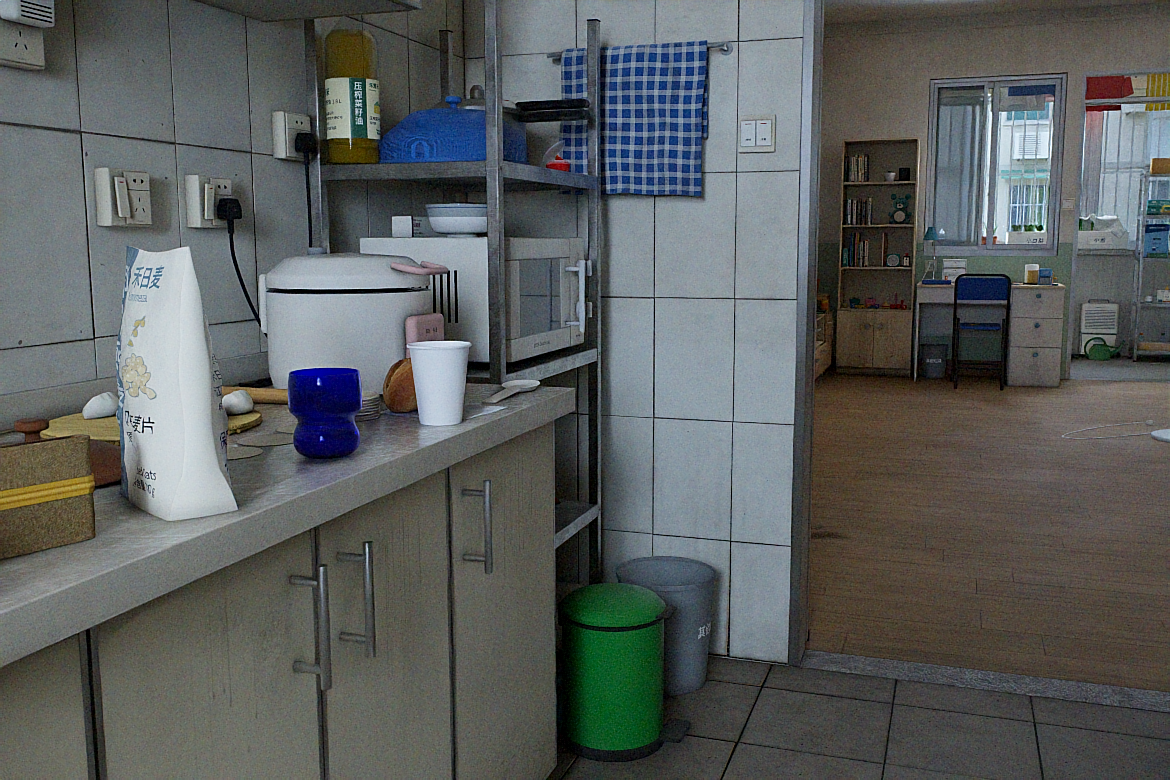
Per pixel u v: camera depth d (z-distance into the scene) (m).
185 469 0.992
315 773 1.207
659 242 2.657
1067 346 8.091
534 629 1.837
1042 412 6.565
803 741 2.281
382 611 1.337
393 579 1.360
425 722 1.461
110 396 1.509
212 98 1.846
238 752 1.073
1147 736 2.299
